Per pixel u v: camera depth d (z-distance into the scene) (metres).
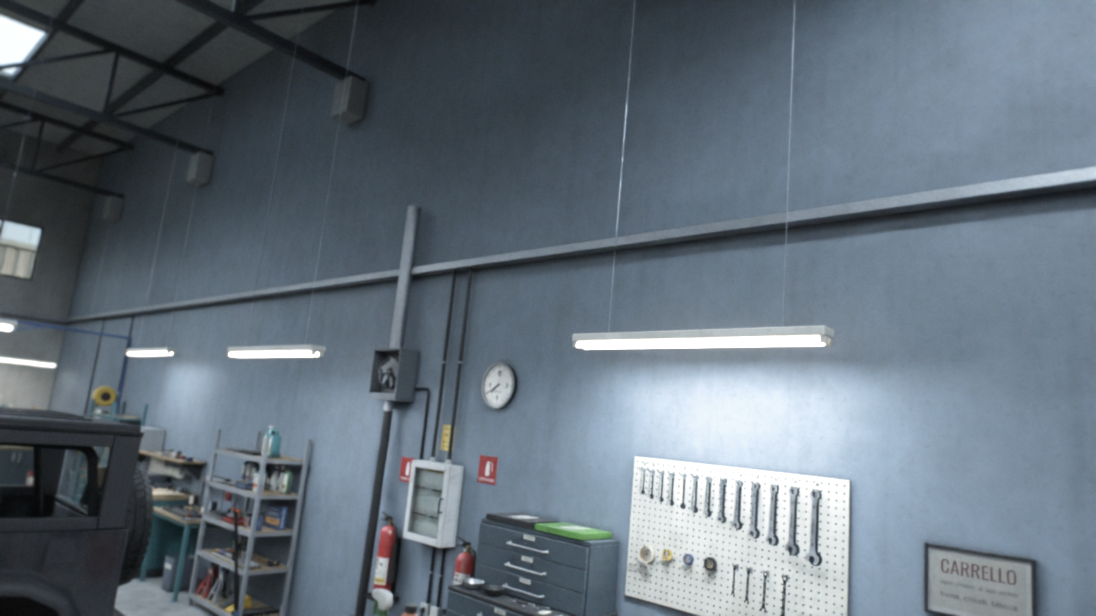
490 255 5.671
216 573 7.057
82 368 12.722
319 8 7.307
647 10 5.019
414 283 6.304
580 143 5.221
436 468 5.394
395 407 6.145
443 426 5.660
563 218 5.192
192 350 9.446
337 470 6.567
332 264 7.356
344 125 7.756
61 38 9.764
